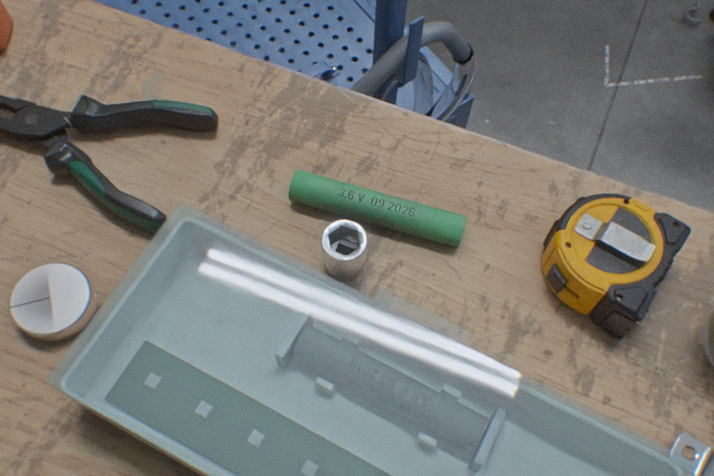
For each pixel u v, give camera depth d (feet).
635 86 5.492
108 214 1.666
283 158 1.735
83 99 1.707
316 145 1.751
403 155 1.742
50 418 1.473
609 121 5.359
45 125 1.699
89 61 1.846
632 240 1.482
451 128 1.777
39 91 1.805
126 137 1.753
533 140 5.284
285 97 1.809
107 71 1.834
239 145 1.748
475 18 5.753
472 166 1.732
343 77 4.773
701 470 1.438
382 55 3.374
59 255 1.622
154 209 1.591
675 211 1.686
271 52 4.850
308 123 1.777
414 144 1.756
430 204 1.687
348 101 1.806
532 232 1.660
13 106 1.719
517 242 1.649
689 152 5.253
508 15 5.769
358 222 1.665
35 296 1.524
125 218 1.624
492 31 5.701
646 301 1.448
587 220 1.522
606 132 5.319
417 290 1.597
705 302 1.594
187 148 1.743
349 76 4.779
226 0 5.030
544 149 5.253
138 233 1.647
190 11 4.985
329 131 1.768
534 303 1.588
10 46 1.861
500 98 5.437
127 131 1.761
